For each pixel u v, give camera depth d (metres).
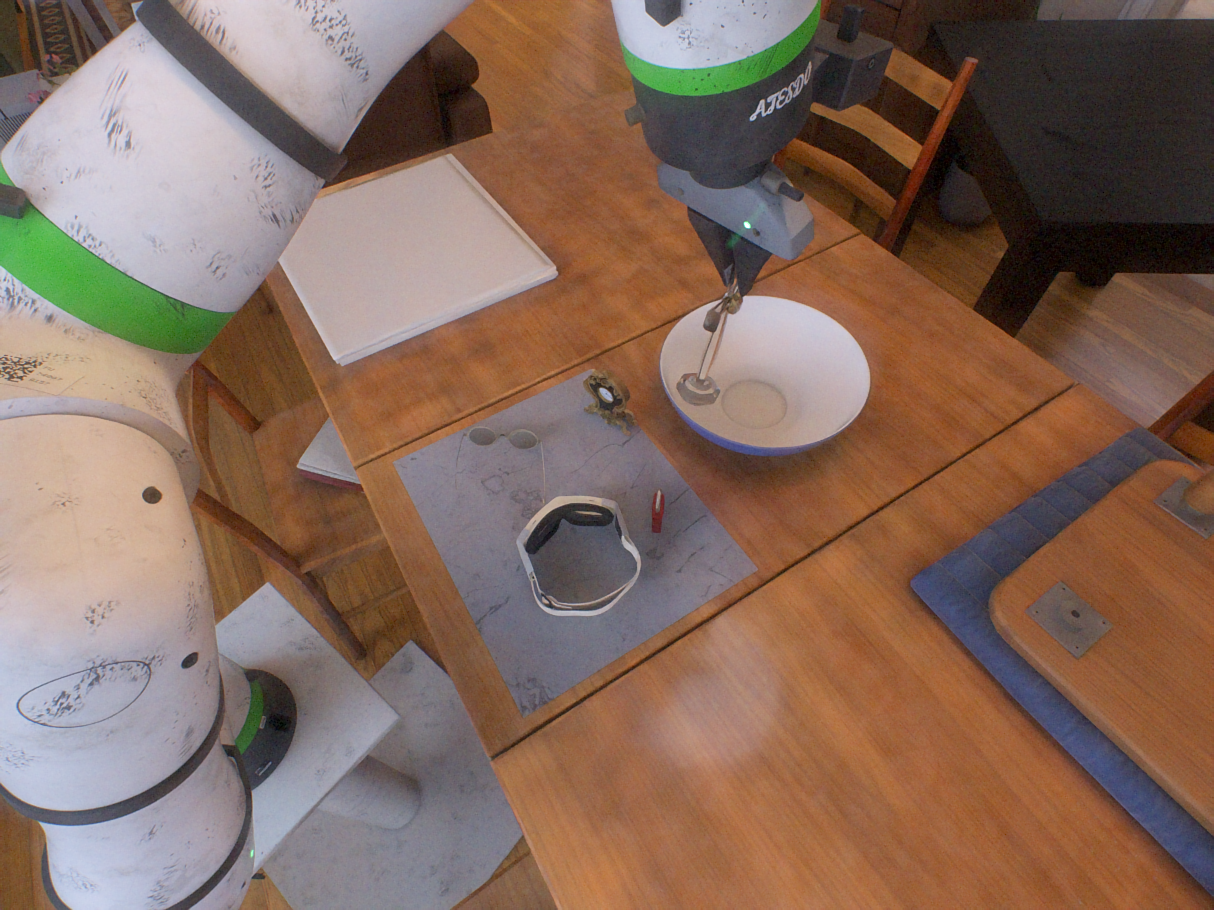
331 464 1.225
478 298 1.068
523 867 0.873
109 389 0.307
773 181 0.387
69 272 0.308
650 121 0.352
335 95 0.327
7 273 0.304
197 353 0.383
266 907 1.227
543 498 0.863
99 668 0.250
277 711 0.758
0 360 0.289
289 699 0.787
